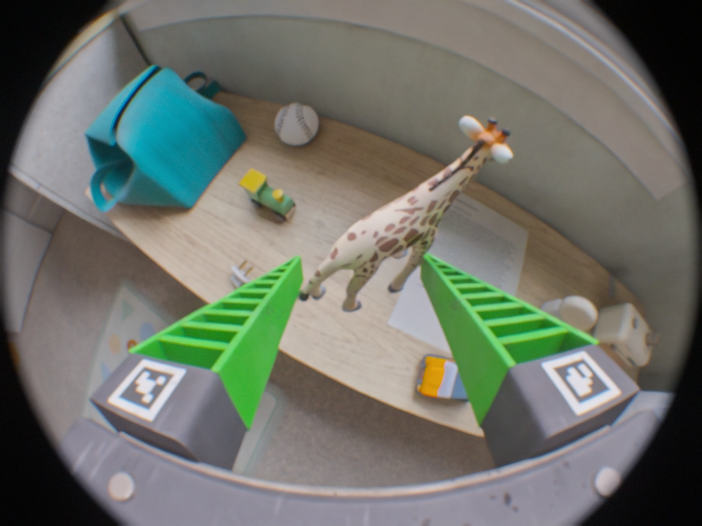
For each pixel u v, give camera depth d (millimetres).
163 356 68
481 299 90
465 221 352
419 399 279
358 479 720
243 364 69
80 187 395
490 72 214
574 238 354
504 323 71
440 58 231
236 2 219
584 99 157
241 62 357
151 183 277
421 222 110
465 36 181
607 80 112
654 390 457
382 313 312
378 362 293
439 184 103
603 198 247
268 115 411
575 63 133
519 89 211
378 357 295
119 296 888
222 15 245
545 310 297
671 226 171
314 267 327
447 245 340
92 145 276
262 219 346
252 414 70
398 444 768
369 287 321
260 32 281
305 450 755
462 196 365
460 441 765
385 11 192
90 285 901
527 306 78
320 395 824
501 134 84
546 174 291
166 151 273
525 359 64
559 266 335
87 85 278
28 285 809
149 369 51
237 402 62
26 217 723
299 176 368
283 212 316
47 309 829
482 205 362
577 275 331
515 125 258
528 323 71
